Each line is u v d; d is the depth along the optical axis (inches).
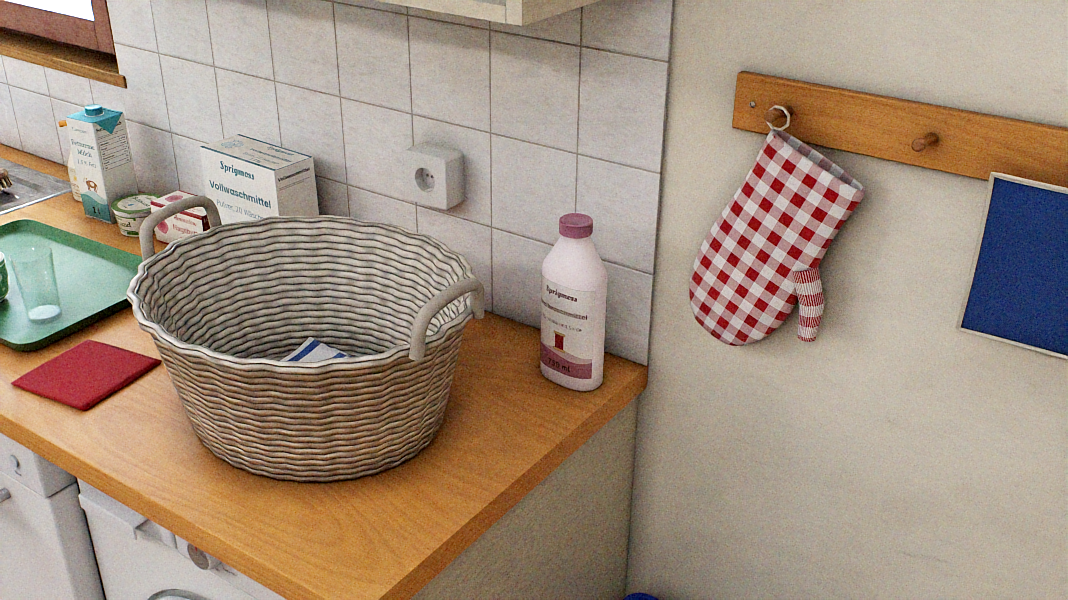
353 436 49.13
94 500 57.89
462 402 57.39
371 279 59.69
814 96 48.60
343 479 50.93
